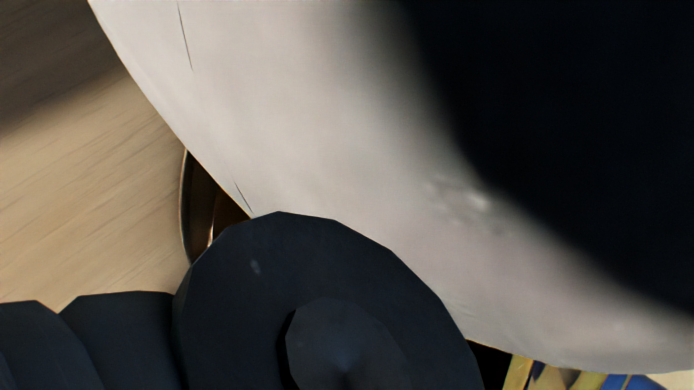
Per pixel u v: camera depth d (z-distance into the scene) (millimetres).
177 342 59
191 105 164
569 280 156
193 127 169
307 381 59
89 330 59
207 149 171
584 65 132
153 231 342
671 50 130
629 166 140
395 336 64
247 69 150
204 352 59
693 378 1048
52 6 283
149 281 348
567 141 138
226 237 62
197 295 60
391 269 66
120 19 166
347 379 61
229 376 58
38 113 292
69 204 311
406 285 66
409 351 64
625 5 127
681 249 150
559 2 128
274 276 62
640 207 144
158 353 58
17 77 282
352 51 140
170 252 351
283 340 60
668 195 143
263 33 145
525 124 138
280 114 153
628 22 128
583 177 142
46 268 313
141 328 59
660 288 156
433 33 135
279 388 59
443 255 159
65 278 320
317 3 139
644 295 157
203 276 61
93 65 300
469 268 160
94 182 316
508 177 144
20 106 286
